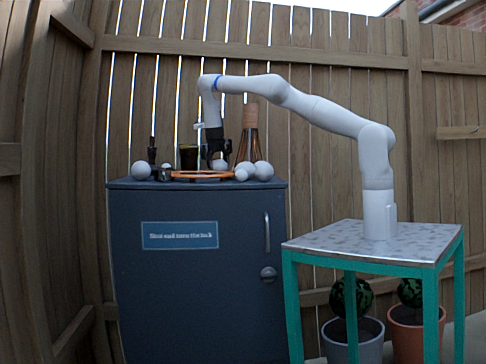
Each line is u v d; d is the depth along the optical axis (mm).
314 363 1453
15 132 643
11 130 623
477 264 1894
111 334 1070
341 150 1708
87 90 1197
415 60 1937
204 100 1251
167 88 1394
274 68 1629
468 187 2010
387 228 957
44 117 885
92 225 1114
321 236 988
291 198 1559
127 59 1329
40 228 798
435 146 1950
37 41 721
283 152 1581
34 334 553
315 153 1648
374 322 1414
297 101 1173
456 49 2133
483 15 3815
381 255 807
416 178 1817
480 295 1919
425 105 1966
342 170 1692
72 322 868
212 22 1529
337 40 1797
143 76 1352
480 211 2016
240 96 1536
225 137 1476
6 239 547
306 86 1685
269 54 1586
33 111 712
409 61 1919
